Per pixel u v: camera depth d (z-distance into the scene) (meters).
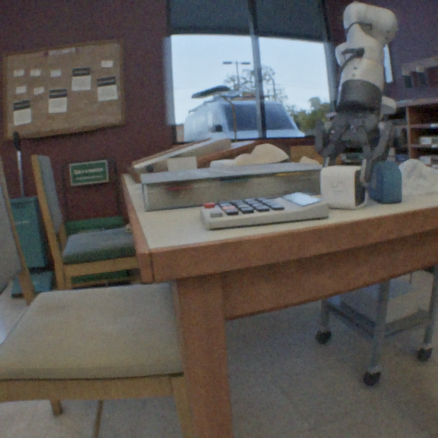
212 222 0.420
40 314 0.801
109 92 2.475
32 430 0.924
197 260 0.365
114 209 2.620
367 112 0.513
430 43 2.184
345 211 0.484
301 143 2.992
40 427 0.938
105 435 0.924
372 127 0.502
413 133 2.095
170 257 0.357
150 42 2.516
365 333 1.127
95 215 2.583
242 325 1.702
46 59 2.286
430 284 1.881
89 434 0.923
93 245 1.492
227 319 0.468
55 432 0.920
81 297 0.913
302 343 1.474
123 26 2.433
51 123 2.378
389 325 1.119
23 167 2.367
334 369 1.239
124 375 0.599
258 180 0.644
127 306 0.854
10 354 0.595
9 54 2.180
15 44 2.199
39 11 2.211
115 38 2.432
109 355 0.624
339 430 0.897
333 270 0.483
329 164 0.536
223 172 0.703
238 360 1.387
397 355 1.246
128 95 2.533
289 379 1.216
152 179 0.648
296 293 0.470
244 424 0.984
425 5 2.146
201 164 1.281
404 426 0.863
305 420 0.970
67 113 2.404
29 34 2.220
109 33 2.411
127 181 1.393
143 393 0.631
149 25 2.491
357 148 3.124
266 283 0.454
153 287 0.992
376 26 0.540
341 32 2.975
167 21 2.555
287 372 1.265
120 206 2.630
